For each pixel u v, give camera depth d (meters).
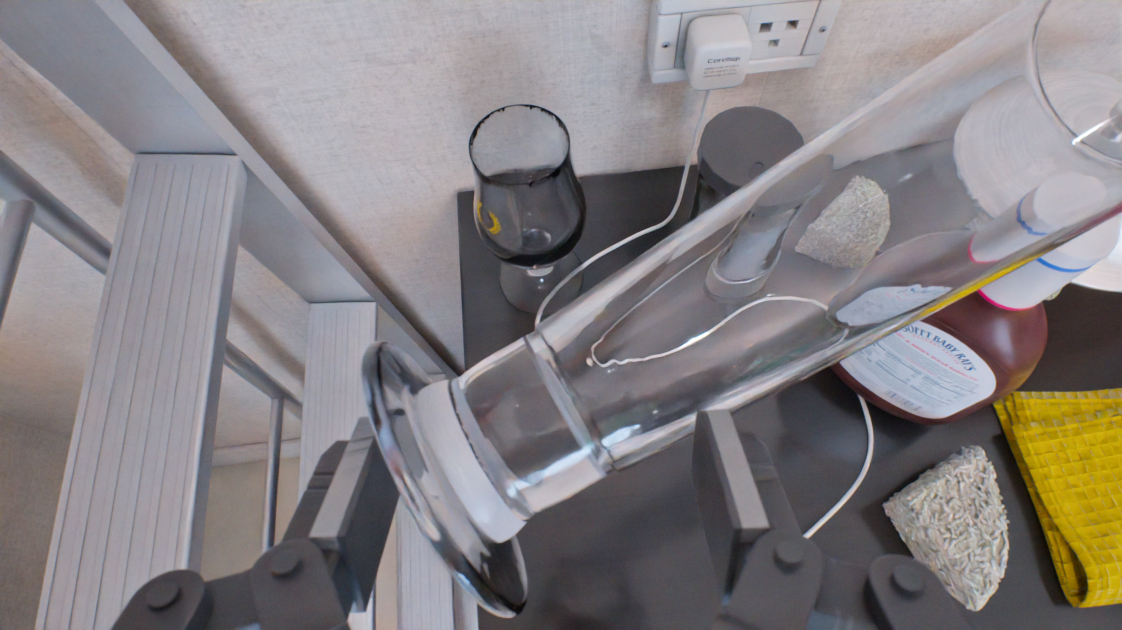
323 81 0.467
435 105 0.503
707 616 0.439
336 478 0.130
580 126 0.546
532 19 0.441
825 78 0.528
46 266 0.631
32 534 1.001
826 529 0.461
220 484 1.323
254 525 1.286
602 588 0.449
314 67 0.455
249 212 0.495
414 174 0.576
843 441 0.488
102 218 0.575
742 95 0.535
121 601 0.306
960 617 0.100
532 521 0.469
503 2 0.426
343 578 0.120
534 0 0.428
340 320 0.643
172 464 0.339
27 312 0.707
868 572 0.108
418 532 0.788
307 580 0.107
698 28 0.416
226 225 0.407
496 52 0.463
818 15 0.432
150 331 0.368
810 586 0.105
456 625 0.960
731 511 0.121
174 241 0.394
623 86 0.510
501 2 0.426
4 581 0.937
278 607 0.103
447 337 0.908
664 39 0.436
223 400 1.028
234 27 0.416
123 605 0.306
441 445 0.147
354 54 0.449
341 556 0.119
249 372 0.735
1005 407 0.493
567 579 0.452
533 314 0.541
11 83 0.430
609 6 0.439
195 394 0.356
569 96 0.512
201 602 0.104
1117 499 0.449
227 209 0.412
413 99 0.495
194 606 0.103
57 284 0.663
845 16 0.471
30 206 0.410
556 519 0.470
